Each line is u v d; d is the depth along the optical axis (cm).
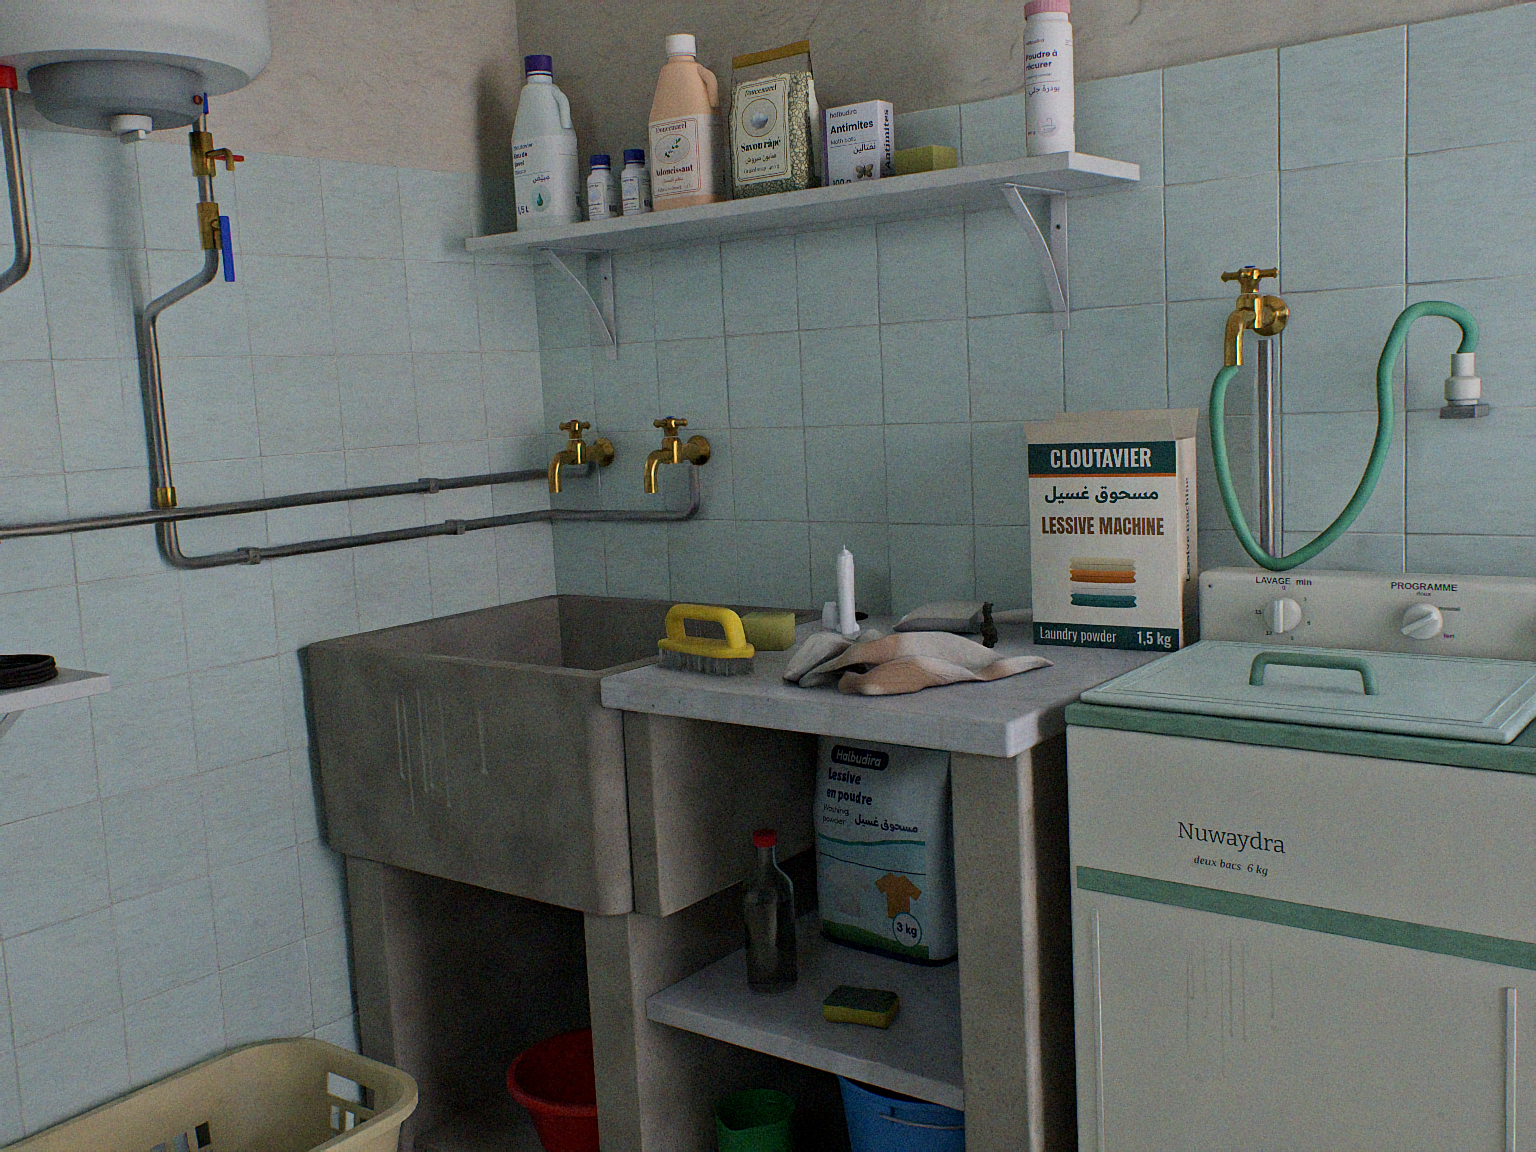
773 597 247.0
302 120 231.9
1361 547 188.9
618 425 263.0
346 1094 244.2
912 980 206.8
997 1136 170.5
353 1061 218.4
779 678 187.7
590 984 208.6
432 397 253.1
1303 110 186.2
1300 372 190.6
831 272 231.8
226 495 223.0
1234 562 199.0
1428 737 141.0
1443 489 182.1
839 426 234.8
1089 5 201.9
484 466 262.9
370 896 237.0
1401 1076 143.5
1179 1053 157.3
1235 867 150.8
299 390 232.4
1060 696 169.3
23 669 175.4
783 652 205.4
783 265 237.1
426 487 249.0
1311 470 191.4
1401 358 183.1
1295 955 148.3
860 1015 192.4
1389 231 182.0
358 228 240.0
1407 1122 143.7
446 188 253.9
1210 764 151.0
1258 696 154.6
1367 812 142.1
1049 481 197.4
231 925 226.3
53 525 197.8
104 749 209.4
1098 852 159.9
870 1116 195.8
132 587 211.8
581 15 256.7
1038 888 166.8
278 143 228.7
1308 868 146.3
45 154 200.0
